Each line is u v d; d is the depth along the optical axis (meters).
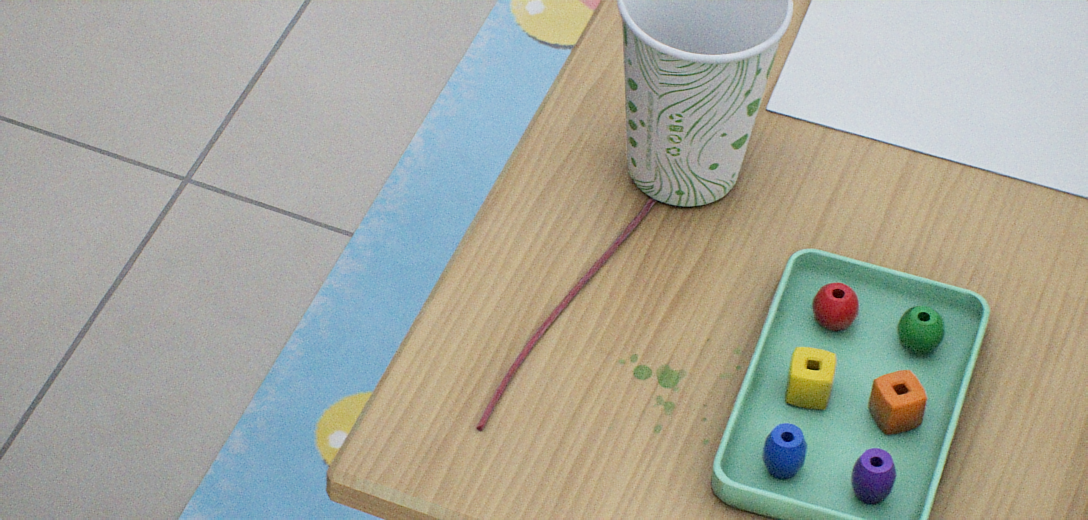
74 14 2.409
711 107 1.463
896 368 1.459
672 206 1.525
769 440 1.400
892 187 1.542
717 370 1.457
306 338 2.201
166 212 2.276
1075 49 1.613
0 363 2.173
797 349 1.436
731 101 1.464
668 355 1.461
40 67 2.368
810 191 1.537
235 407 2.157
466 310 1.474
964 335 1.475
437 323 1.467
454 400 1.437
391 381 1.442
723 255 1.506
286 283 2.236
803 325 1.474
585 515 1.396
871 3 1.628
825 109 1.574
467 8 2.436
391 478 1.404
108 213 2.272
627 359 1.458
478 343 1.460
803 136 1.562
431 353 1.455
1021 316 1.489
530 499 1.401
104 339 2.192
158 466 2.120
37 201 2.276
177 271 2.238
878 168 1.550
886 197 1.537
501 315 1.473
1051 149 1.563
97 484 2.107
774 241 1.513
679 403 1.442
